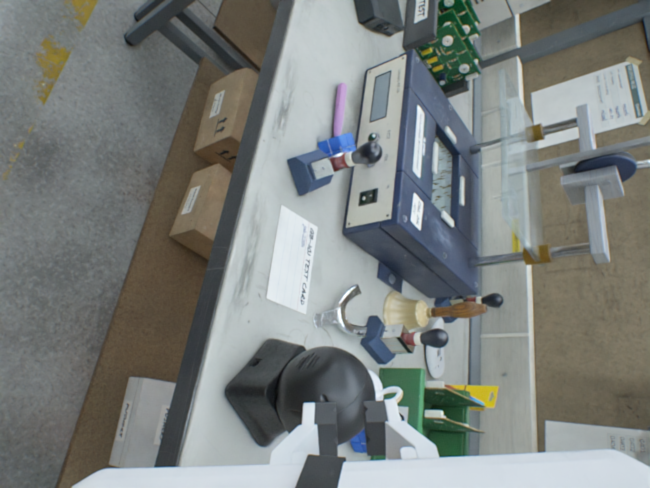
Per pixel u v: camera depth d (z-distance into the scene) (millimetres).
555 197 1162
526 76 1373
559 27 1372
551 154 1218
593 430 909
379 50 915
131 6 1539
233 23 1639
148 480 159
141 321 1199
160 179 1315
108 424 1091
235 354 519
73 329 1243
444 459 161
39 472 1127
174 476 160
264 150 607
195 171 1410
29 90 1244
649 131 1085
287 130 651
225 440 490
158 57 1596
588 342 981
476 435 993
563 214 1131
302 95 691
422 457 172
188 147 1403
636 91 1143
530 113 1310
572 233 1099
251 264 558
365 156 588
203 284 539
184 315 1304
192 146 1415
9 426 1093
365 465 161
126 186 1430
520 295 1076
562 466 153
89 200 1332
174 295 1288
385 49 937
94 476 161
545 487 146
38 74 1269
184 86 1667
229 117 1355
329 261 682
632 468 150
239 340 527
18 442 1102
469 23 1094
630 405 890
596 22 1274
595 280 1024
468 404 783
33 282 1183
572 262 1071
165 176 1323
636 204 1036
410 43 990
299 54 701
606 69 1219
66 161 1296
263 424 499
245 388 482
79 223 1299
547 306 1065
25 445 1112
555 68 1321
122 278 1376
